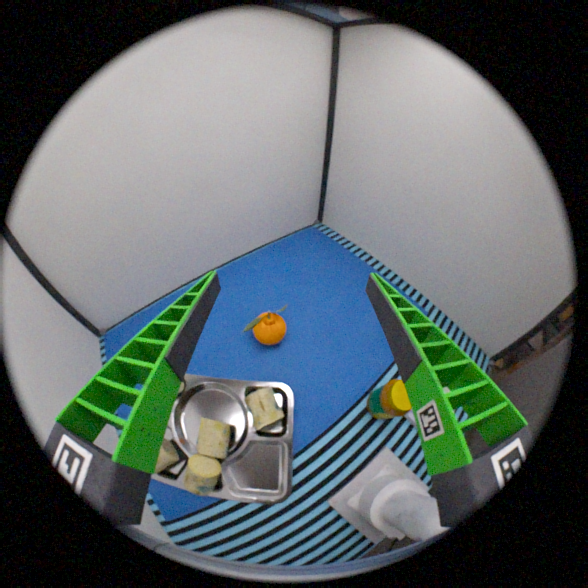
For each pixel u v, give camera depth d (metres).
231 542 0.198
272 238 0.828
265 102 0.413
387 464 0.314
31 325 0.205
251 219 0.694
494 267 0.376
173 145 0.366
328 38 0.296
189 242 0.591
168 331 0.083
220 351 0.520
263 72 0.335
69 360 0.305
